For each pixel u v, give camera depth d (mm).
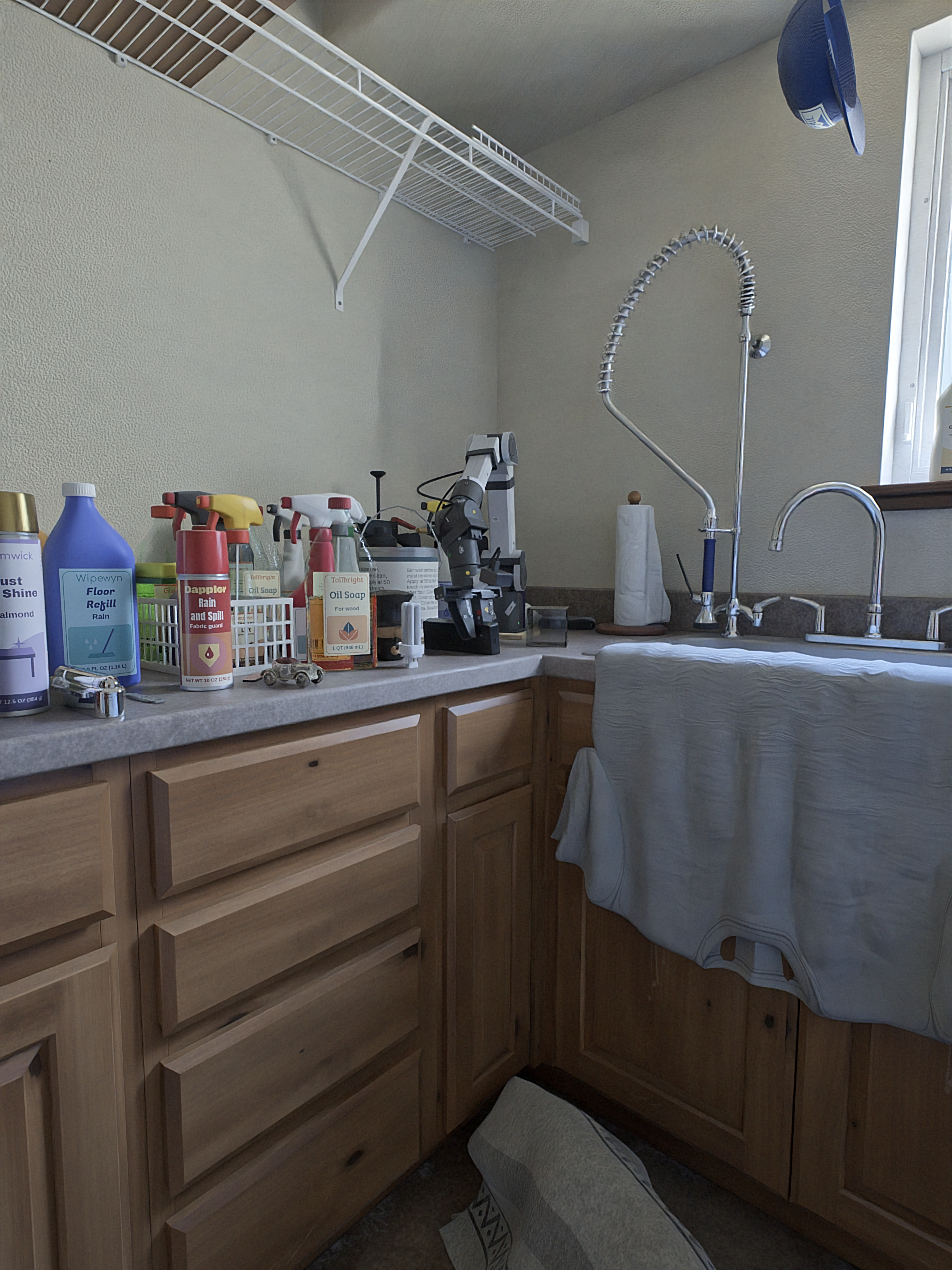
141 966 794
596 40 1546
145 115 1310
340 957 1011
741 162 1602
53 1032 711
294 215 1554
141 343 1332
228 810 838
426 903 1139
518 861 1285
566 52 1582
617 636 1620
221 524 1373
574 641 1512
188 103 1367
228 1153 874
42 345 1211
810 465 1556
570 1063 1324
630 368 1817
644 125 1743
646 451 1806
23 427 1199
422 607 1477
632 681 1156
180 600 902
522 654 1292
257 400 1519
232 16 1184
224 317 1451
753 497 1641
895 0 1394
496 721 1207
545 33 1526
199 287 1407
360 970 1017
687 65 1622
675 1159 1304
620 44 1557
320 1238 996
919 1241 961
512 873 1282
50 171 1203
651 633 1629
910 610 1435
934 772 892
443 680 1093
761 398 1612
